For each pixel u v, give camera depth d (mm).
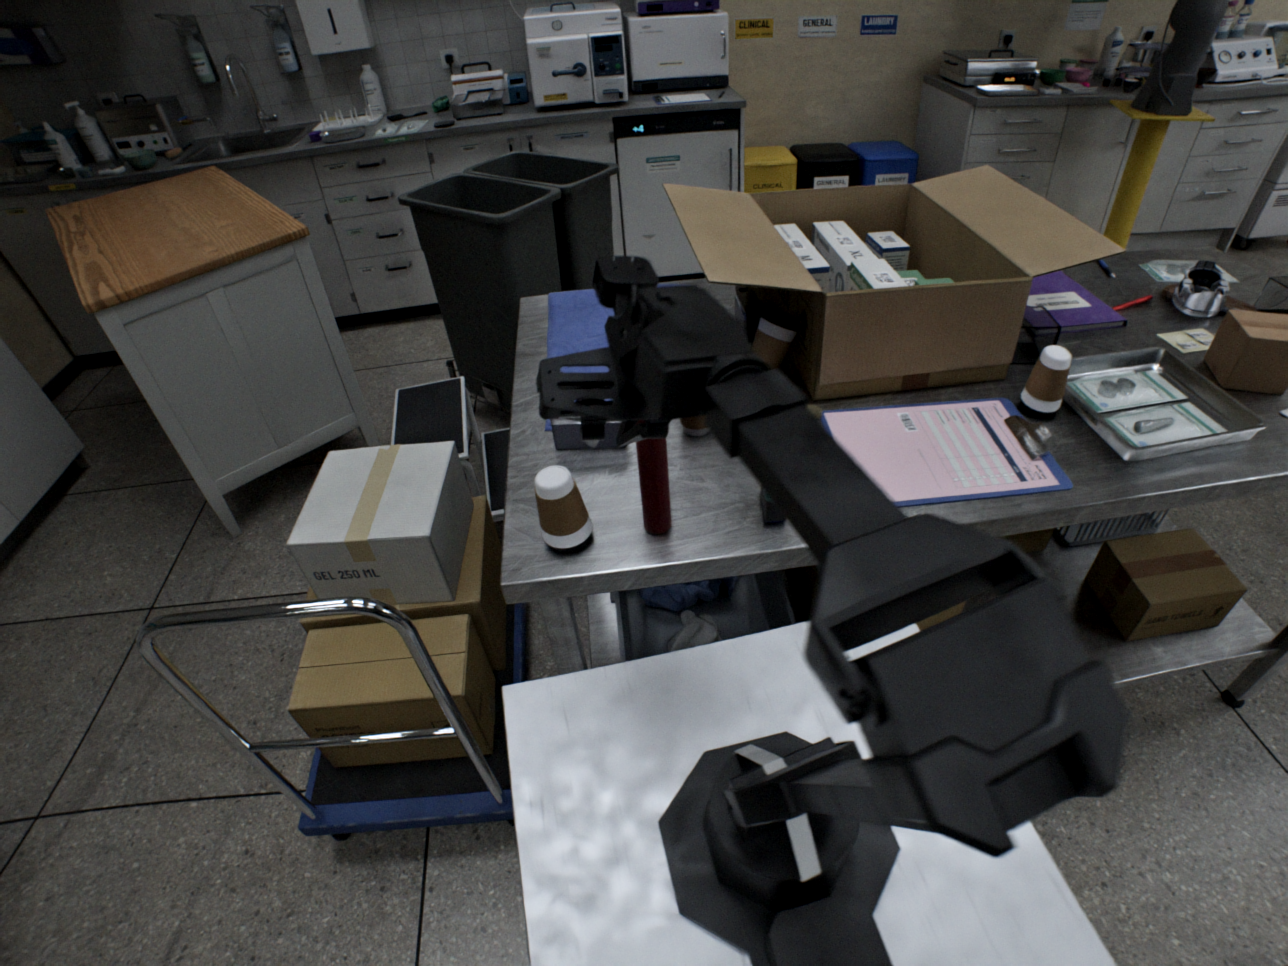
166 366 1842
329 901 1357
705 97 2886
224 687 1780
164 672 946
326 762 1435
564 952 537
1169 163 3262
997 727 238
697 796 632
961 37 3269
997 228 1152
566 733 698
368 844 1454
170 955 1281
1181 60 2558
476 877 1398
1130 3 3238
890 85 3399
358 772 1417
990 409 1076
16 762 1618
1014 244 1101
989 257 1128
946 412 1076
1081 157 3196
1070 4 3211
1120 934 1233
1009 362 1114
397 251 3084
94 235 2057
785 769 482
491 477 2052
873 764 251
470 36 3019
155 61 2884
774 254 1083
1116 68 3164
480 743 1412
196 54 2829
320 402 2237
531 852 604
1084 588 1608
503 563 884
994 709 240
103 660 1855
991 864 569
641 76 2949
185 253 1850
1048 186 3284
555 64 2697
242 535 2243
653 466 832
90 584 2090
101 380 3134
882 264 1146
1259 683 1508
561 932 549
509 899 1361
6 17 2732
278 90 3038
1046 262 1040
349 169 2812
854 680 243
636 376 427
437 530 1368
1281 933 1222
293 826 1484
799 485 328
